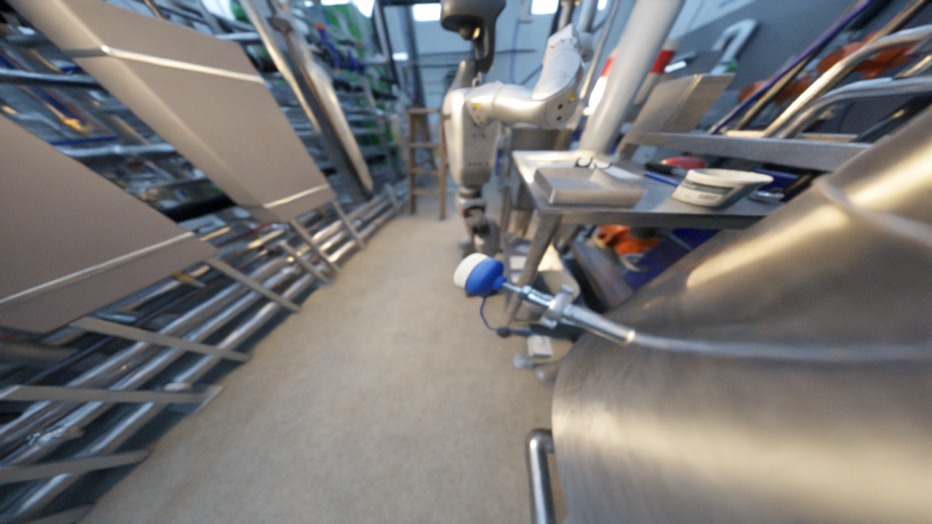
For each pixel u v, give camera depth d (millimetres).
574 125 575
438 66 5120
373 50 2380
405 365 829
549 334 946
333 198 1219
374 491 544
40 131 768
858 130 1435
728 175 338
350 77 2158
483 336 939
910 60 1275
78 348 902
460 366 824
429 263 1437
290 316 1046
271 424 668
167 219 597
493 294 1163
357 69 1549
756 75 2043
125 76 522
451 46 4920
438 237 1767
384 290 1205
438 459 595
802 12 1764
